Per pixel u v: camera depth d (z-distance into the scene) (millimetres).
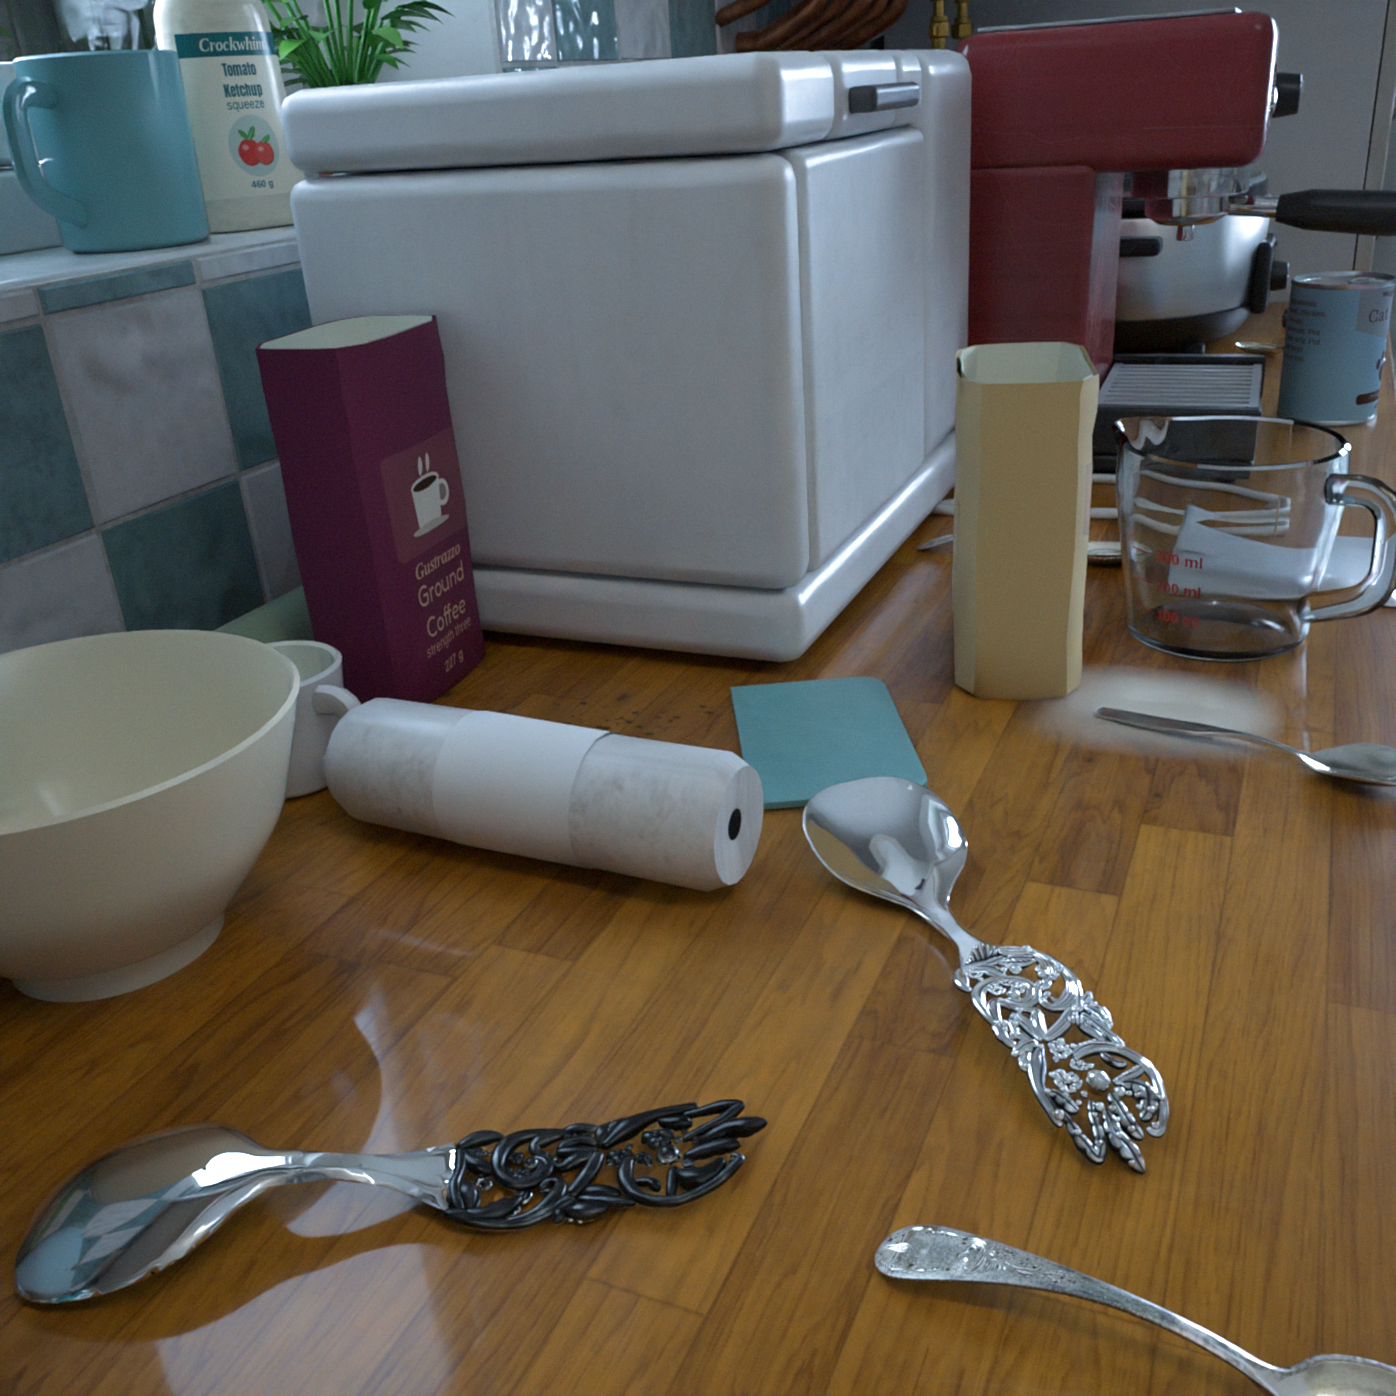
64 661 526
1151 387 1012
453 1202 357
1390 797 530
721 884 482
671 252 601
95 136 686
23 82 660
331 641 651
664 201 593
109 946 433
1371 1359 305
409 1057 423
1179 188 918
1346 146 1502
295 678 476
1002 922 470
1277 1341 310
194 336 708
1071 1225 345
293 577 800
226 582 750
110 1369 324
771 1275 337
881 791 526
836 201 636
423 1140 389
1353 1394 293
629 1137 378
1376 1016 412
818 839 503
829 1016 428
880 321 721
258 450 761
